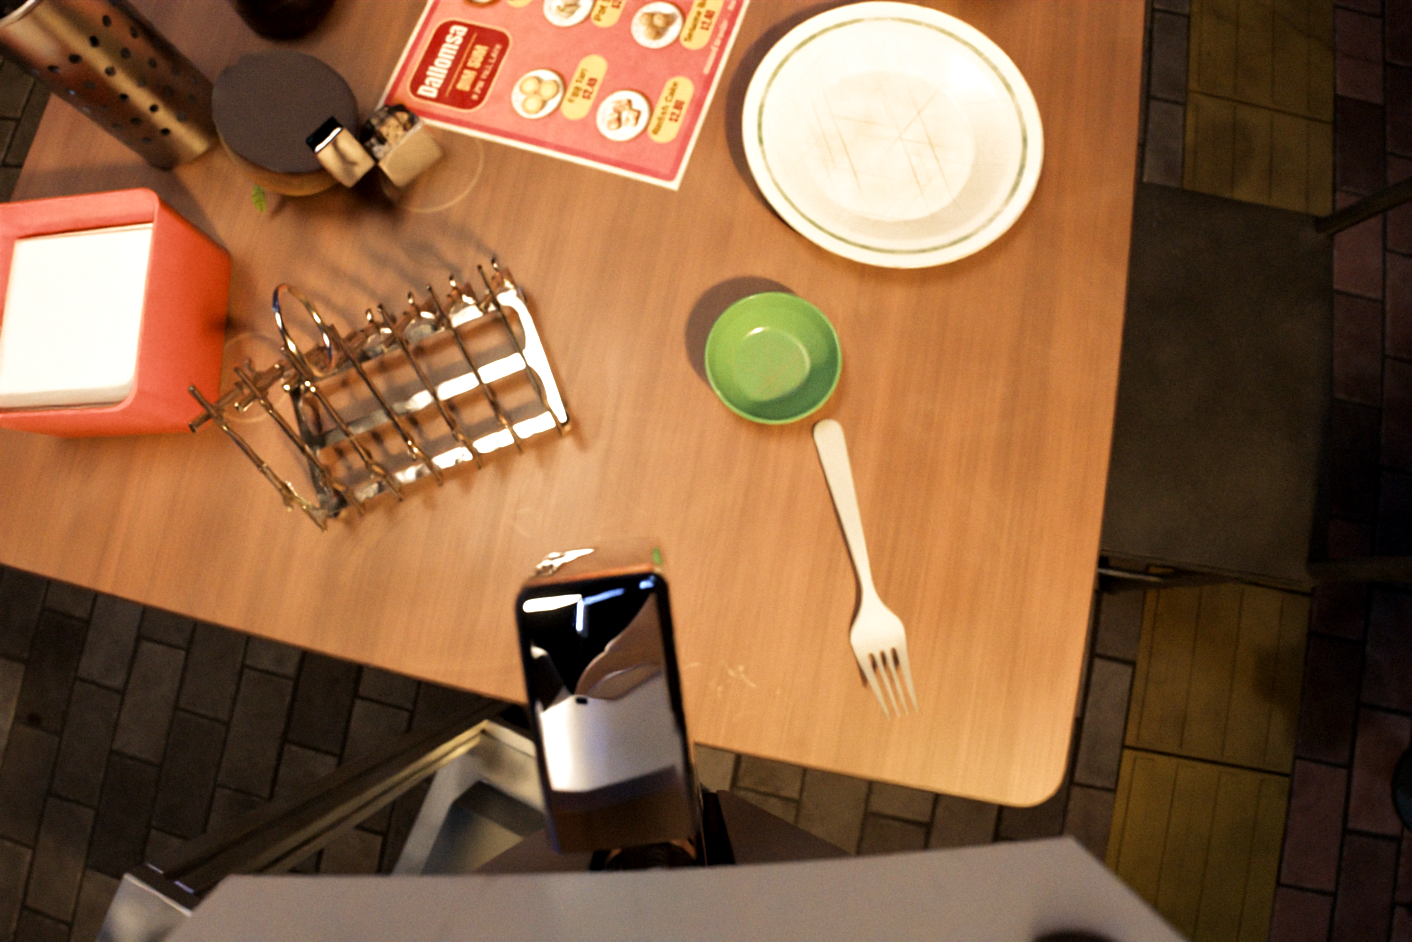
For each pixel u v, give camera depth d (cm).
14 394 37.0
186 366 38.5
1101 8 43.5
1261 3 125.3
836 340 38.6
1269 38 124.2
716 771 109.4
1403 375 114.0
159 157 42.9
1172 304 69.0
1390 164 119.6
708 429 40.5
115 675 114.7
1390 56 122.7
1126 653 109.4
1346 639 108.4
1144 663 109.3
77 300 37.7
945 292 41.1
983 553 38.9
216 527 40.7
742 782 109.1
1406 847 103.1
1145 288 69.3
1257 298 68.8
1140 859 105.0
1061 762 37.2
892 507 39.5
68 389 36.9
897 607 38.7
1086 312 40.6
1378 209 63.2
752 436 40.3
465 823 85.6
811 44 41.9
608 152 43.0
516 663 39.0
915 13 41.8
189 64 41.4
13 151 130.6
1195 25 125.0
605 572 5.7
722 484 40.0
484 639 39.3
